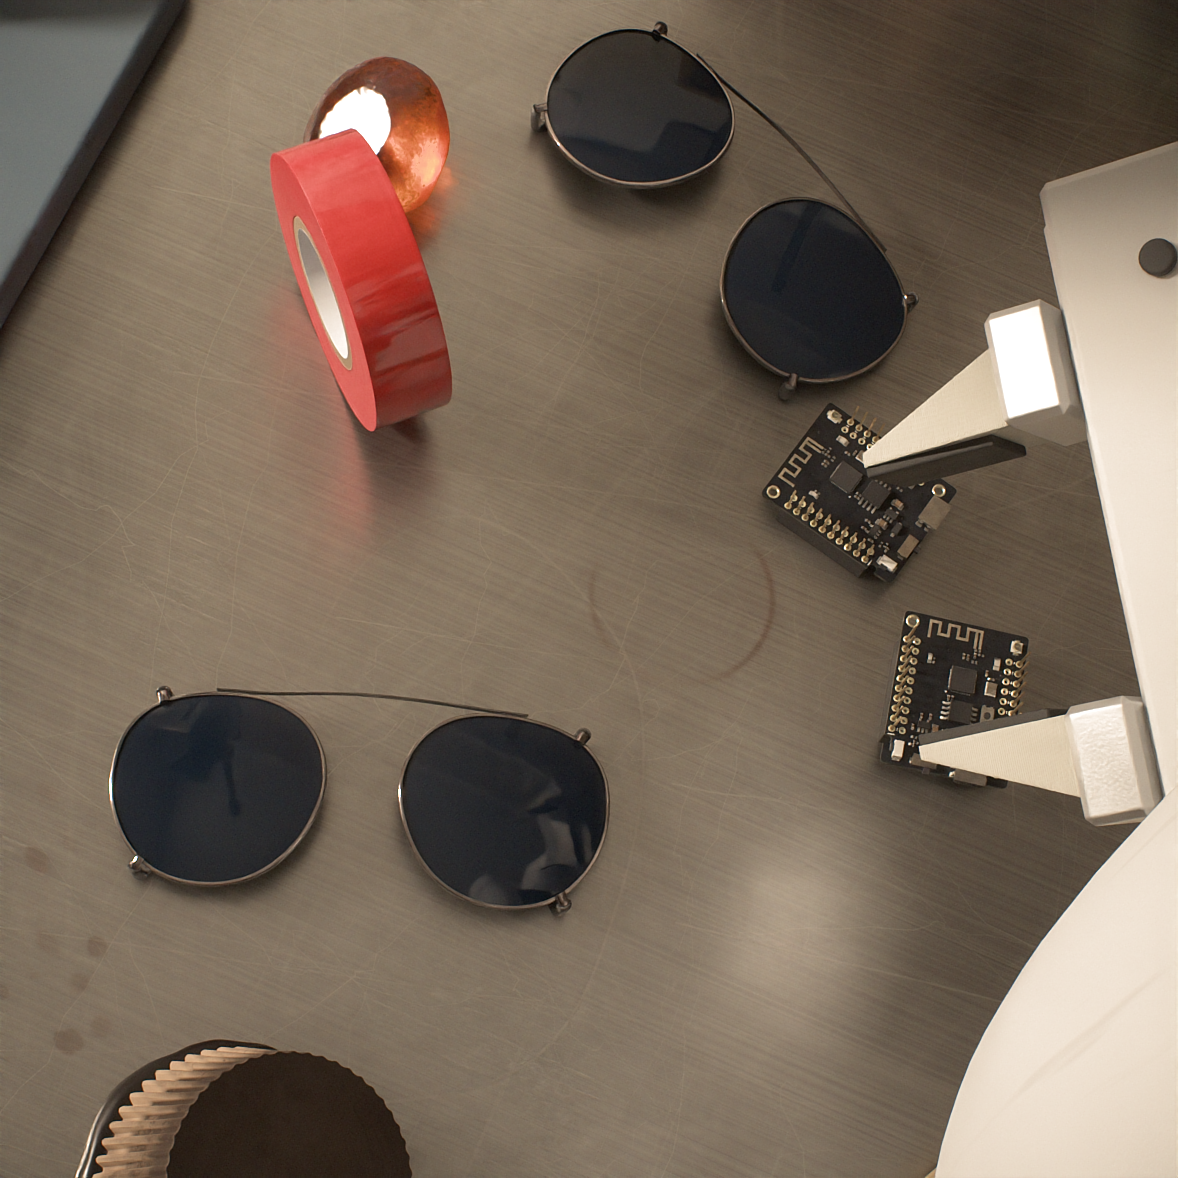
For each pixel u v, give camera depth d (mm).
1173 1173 200
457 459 587
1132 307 385
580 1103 540
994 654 574
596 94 611
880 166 625
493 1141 536
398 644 571
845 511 582
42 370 585
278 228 603
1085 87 638
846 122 628
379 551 578
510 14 629
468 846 544
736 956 554
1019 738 406
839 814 567
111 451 580
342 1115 481
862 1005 553
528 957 550
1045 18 644
